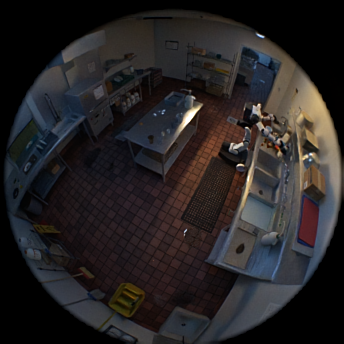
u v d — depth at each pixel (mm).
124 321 1421
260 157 2442
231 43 2808
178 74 4688
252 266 1433
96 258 2180
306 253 745
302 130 1341
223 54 3278
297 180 1615
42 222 2356
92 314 1143
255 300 1108
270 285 1069
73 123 2576
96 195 2766
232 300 1563
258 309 929
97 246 2291
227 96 4523
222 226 2546
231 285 1941
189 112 2625
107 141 3441
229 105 4334
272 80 6544
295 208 1421
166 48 3866
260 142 2389
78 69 2303
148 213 2643
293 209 1461
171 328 1565
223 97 4222
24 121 1699
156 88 4704
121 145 3375
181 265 2216
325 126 1050
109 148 3333
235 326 987
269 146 2275
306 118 1336
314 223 841
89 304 1355
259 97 4936
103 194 2784
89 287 1876
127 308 1663
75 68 2161
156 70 4258
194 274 2138
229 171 3090
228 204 2749
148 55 4058
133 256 2261
